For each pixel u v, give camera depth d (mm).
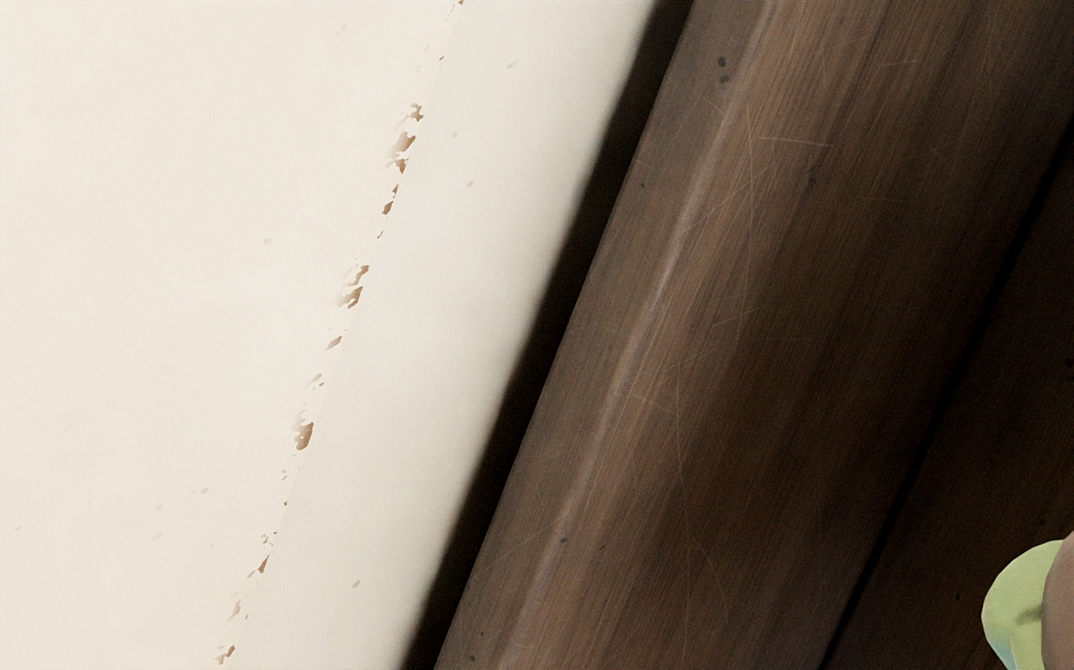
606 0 476
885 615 574
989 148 521
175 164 420
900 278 525
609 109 491
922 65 490
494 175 483
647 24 485
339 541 512
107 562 459
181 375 445
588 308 487
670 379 491
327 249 450
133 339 435
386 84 437
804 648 582
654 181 473
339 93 432
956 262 536
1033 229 542
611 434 488
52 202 410
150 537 462
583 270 511
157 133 415
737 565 543
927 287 534
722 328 493
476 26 461
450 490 523
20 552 446
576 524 496
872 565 577
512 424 523
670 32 490
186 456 456
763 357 508
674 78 469
